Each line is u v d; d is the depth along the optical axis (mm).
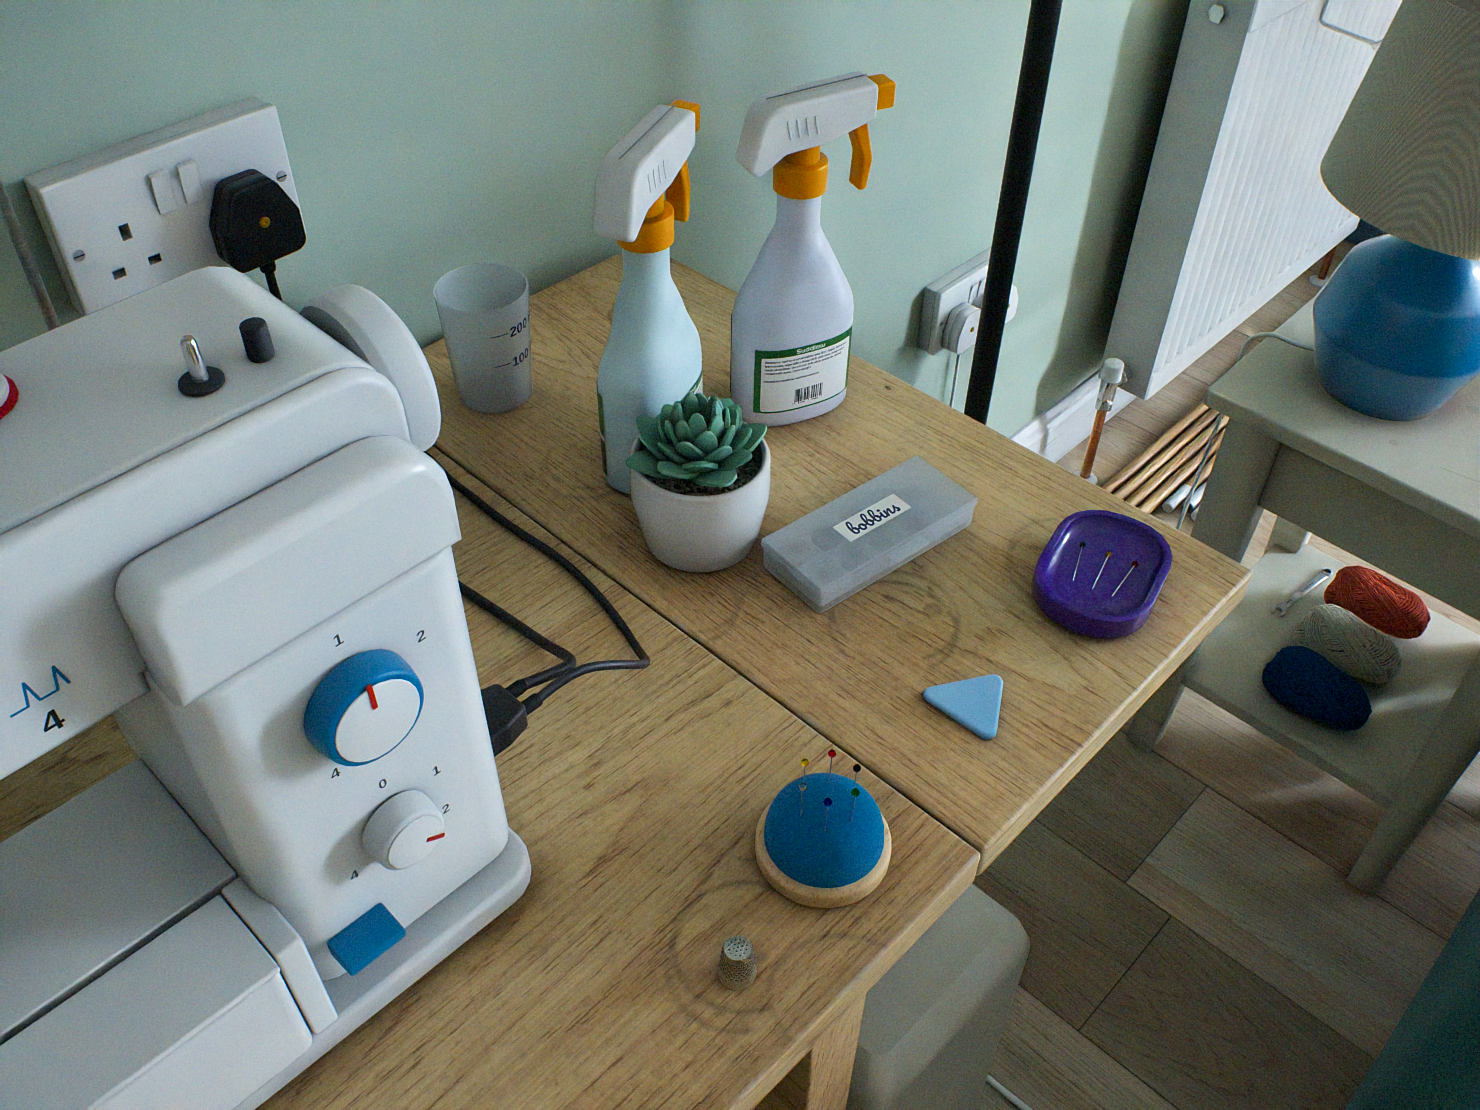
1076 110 1503
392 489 416
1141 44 1541
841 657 705
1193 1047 1304
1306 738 1412
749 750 658
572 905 591
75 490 369
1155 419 2080
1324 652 1461
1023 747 661
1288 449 1229
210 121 722
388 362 450
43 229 694
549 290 976
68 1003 456
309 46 758
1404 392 1139
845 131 737
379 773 486
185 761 442
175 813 518
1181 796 1535
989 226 1489
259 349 411
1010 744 663
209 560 381
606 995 558
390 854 491
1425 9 959
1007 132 1411
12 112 653
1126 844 1485
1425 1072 913
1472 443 1159
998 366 1700
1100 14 1431
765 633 718
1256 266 1935
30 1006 455
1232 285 1902
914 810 632
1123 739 1598
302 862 478
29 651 372
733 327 818
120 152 693
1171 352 1845
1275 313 2320
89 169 677
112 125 695
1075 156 1560
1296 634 1493
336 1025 525
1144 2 1493
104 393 402
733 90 1052
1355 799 1533
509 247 959
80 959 469
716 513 708
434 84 837
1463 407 1200
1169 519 1902
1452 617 1760
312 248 832
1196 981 1359
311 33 755
